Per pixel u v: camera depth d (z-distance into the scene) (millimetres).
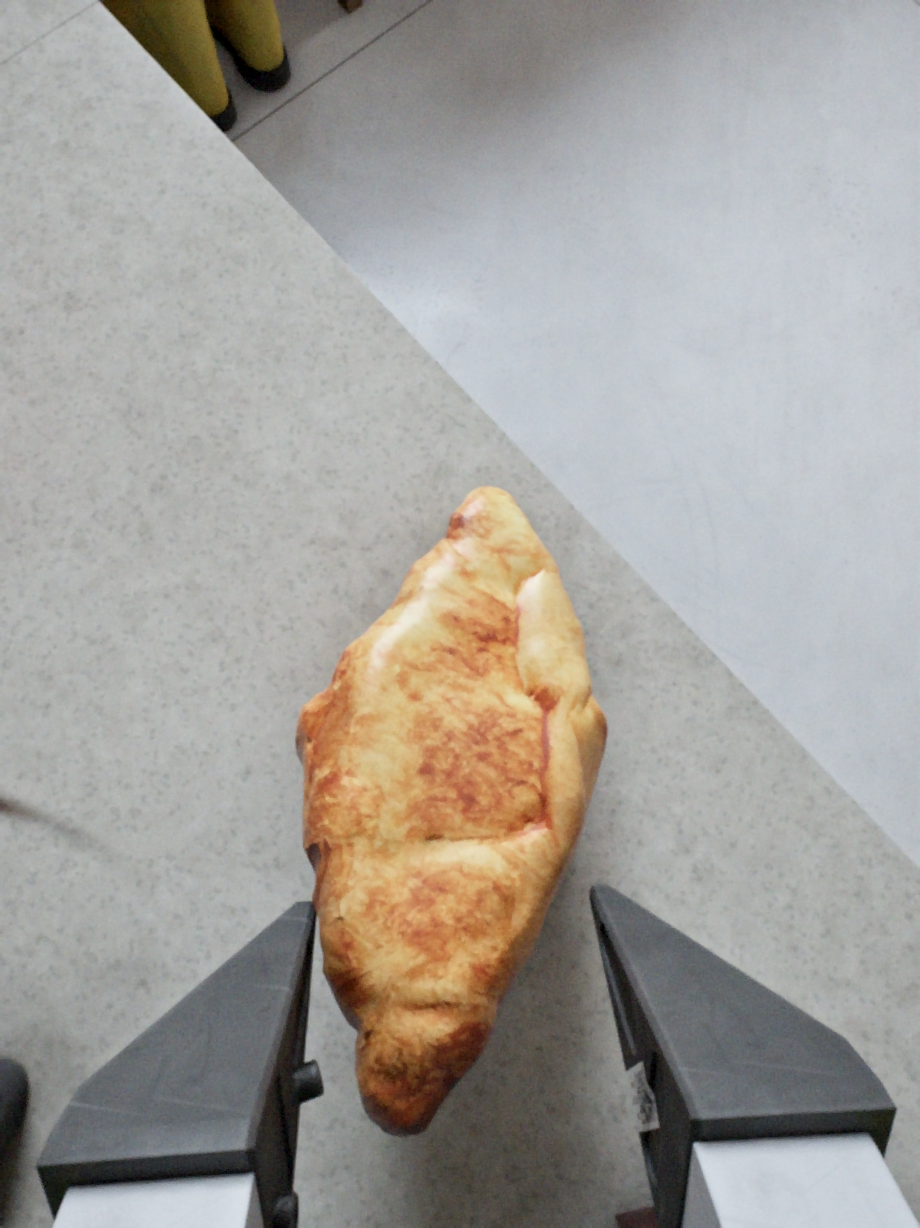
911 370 1212
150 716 197
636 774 196
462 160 1276
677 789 195
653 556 1146
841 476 1175
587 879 191
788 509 1164
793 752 197
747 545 1152
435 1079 136
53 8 239
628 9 1339
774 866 192
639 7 1340
